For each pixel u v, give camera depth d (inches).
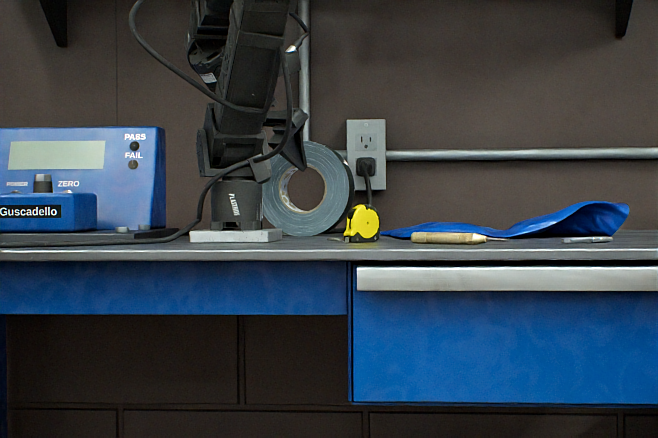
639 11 66.53
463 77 67.52
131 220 54.94
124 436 69.76
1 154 56.60
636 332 42.60
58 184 55.84
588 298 42.73
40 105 69.82
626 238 51.46
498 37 67.28
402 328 43.37
